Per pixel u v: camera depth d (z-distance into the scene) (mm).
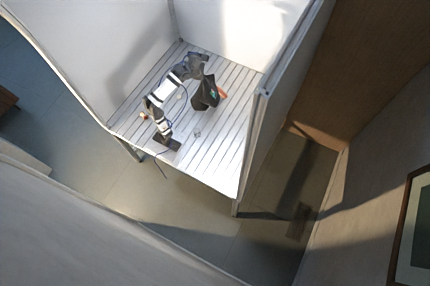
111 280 297
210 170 1640
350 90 1743
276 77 580
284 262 2034
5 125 2642
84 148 2505
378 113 1786
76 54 1326
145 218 2206
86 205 1095
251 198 2262
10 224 288
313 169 2367
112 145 2514
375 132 1704
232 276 1909
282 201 2246
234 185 1594
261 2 1469
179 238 2131
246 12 1583
